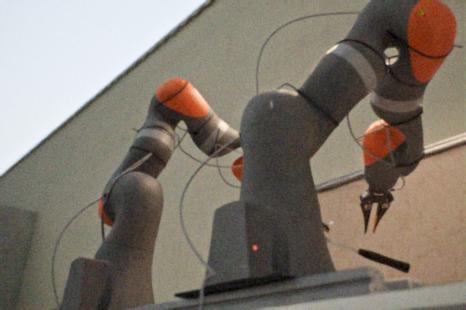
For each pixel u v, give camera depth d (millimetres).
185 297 927
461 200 1926
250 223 859
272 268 827
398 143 1328
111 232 1377
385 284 736
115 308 1246
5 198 8123
